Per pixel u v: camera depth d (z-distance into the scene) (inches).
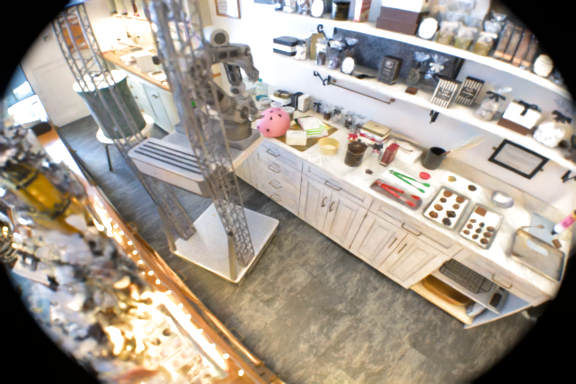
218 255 71.16
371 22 48.02
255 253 71.77
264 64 79.56
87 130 130.54
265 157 75.94
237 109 43.00
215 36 41.90
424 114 55.32
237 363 27.41
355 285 71.76
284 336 61.75
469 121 41.86
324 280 72.92
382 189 53.26
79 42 116.16
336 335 61.86
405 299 68.39
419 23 40.01
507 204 49.33
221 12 76.49
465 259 46.81
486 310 57.36
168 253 78.67
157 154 44.21
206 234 76.18
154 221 87.59
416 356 57.23
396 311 66.02
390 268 67.30
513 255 41.21
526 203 49.42
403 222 53.09
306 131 64.34
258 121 64.90
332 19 48.40
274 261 77.25
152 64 99.30
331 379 54.21
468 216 46.94
